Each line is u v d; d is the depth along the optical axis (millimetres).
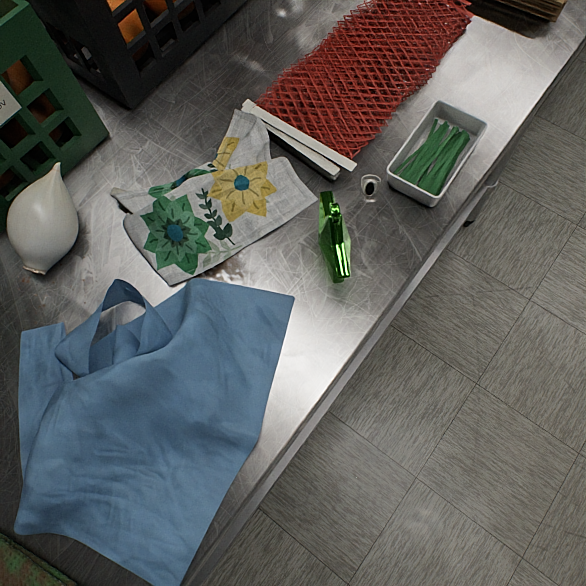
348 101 635
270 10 704
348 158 610
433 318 1458
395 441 1338
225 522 468
